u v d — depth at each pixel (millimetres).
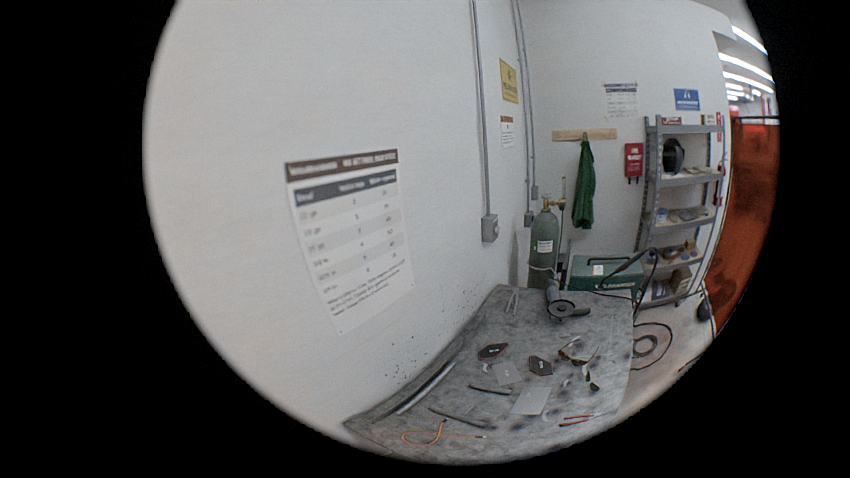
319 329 310
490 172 1132
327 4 381
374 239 499
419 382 476
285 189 324
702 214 1079
